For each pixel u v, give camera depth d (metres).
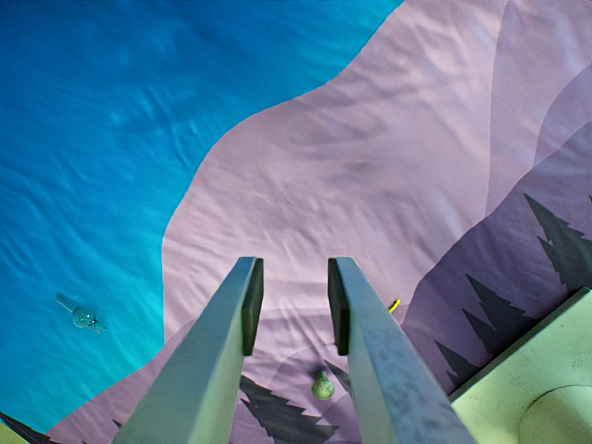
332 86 0.526
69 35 0.512
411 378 0.055
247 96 0.528
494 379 0.599
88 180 0.552
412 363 0.059
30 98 0.529
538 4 0.505
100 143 0.542
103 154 0.545
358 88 0.526
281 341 0.604
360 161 0.547
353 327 0.078
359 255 0.575
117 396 0.625
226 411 0.066
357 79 0.524
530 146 0.542
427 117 0.534
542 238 0.570
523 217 0.563
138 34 0.512
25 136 0.540
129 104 0.531
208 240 0.571
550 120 0.535
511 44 0.515
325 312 0.594
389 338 0.066
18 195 0.557
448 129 0.538
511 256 0.576
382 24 0.510
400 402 0.050
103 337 0.603
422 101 0.530
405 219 0.564
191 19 0.508
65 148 0.543
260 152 0.544
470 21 0.509
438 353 0.609
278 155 0.545
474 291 0.587
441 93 0.528
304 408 0.629
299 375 0.617
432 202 0.559
